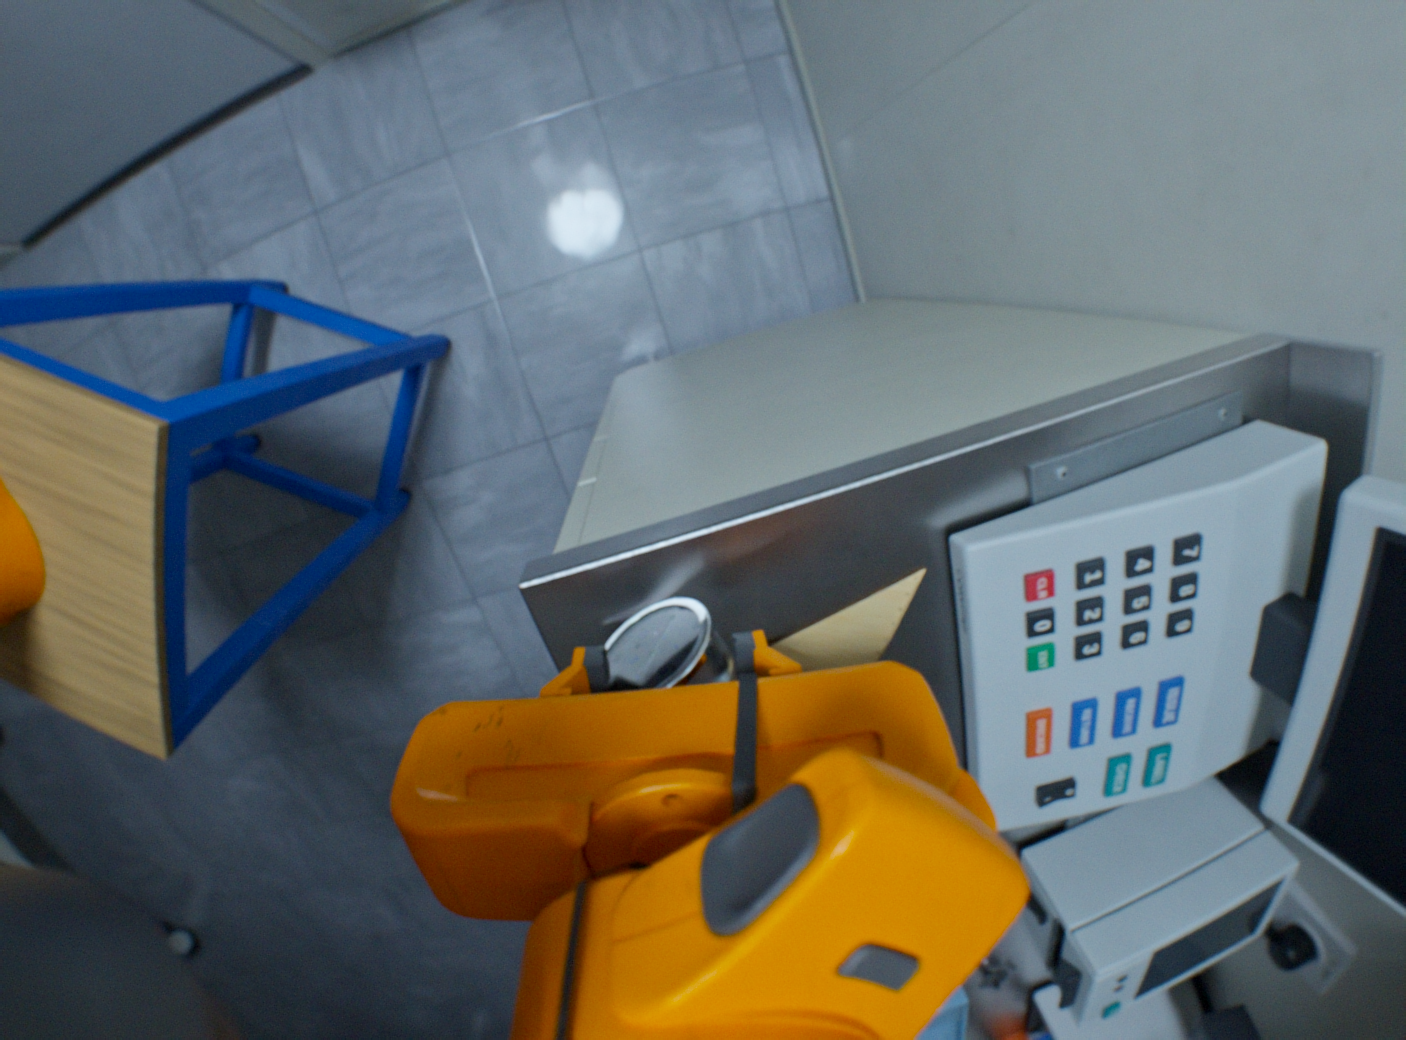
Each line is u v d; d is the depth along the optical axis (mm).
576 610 305
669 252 1102
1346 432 261
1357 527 204
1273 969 375
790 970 91
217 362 1083
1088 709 309
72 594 411
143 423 371
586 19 942
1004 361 430
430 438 1182
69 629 422
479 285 1092
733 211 1085
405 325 1103
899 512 301
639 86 994
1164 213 375
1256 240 303
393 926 1718
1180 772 325
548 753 192
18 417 355
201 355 1074
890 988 96
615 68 979
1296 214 266
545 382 1166
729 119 1026
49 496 380
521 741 198
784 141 1046
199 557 1223
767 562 304
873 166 872
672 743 194
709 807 164
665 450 469
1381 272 224
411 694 1386
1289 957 320
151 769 1434
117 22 545
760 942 89
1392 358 232
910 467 294
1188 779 327
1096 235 461
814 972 92
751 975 89
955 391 395
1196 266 363
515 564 1290
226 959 1800
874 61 729
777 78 1005
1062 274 530
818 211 1095
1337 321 262
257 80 873
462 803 169
